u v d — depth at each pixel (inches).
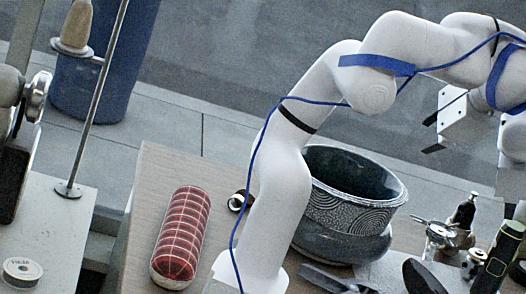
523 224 87.89
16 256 75.89
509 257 79.62
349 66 63.14
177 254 67.72
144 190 79.62
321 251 76.24
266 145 66.95
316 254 76.64
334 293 75.18
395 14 61.41
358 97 62.14
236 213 81.35
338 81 64.18
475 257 82.79
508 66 64.17
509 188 73.58
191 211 73.71
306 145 81.05
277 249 65.82
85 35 80.75
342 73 63.68
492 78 64.93
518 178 72.76
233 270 66.87
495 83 64.52
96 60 82.02
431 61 61.97
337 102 68.03
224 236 77.31
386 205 75.92
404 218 91.41
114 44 81.70
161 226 75.46
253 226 65.59
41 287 73.45
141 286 67.45
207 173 86.11
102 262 89.62
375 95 62.03
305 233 76.26
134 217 75.31
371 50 61.44
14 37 85.97
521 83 63.87
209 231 77.23
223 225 78.83
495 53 65.54
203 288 69.78
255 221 65.44
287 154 65.49
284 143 66.87
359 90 61.97
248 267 66.30
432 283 77.73
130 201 86.72
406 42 60.98
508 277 87.66
